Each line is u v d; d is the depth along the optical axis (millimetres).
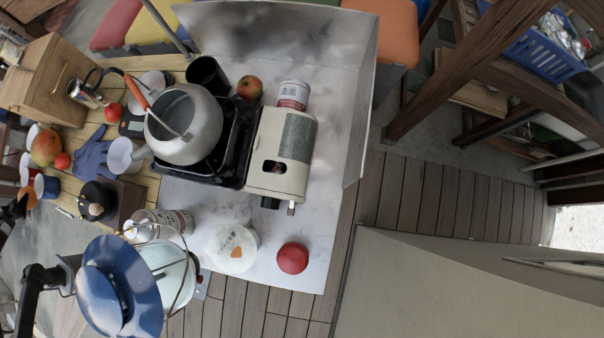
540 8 238
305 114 453
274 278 484
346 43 447
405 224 1224
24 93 290
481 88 785
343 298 1097
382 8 786
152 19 795
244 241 393
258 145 440
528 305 155
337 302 1171
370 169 1264
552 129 753
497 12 304
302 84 466
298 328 1148
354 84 542
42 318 1081
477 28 407
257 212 503
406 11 788
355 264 1020
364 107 368
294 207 504
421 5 960
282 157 437
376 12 783
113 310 131
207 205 504
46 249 1186
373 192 1248
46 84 351
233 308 1162
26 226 1206
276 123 446
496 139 1118
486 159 1282
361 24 381
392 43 762
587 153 693
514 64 507
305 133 452
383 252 682
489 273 233
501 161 1281
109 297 132
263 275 484
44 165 454
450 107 1327
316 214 502
